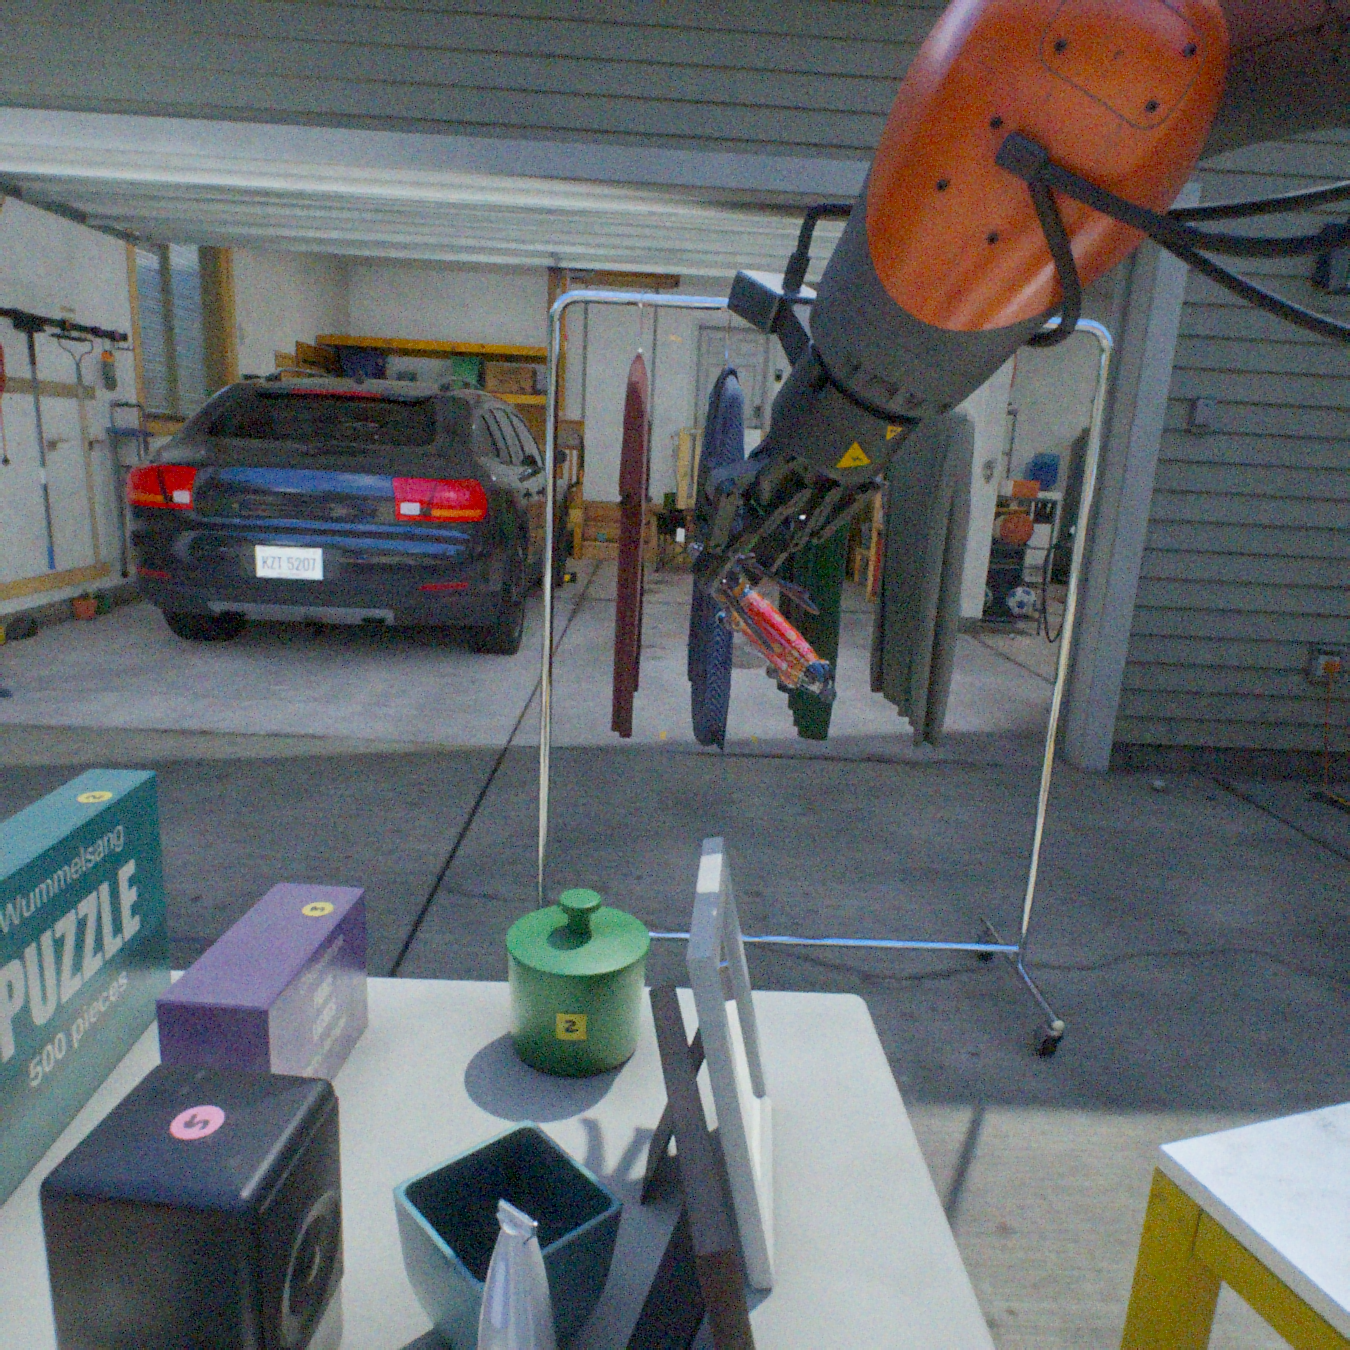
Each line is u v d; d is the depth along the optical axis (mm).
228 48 3339
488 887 2680
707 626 1880
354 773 3521
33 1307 521
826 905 2680
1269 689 3942
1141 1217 1614
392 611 4761
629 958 730
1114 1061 2039
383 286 10977
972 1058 2023
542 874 2122
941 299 433
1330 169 3499
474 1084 720
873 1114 710
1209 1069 2029
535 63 3373
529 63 3373
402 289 10989
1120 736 3974
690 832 3142
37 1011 614
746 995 675
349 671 5022
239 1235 396
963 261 417
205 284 7639
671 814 3288
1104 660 3867
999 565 7075
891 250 434
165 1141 425
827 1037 802
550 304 9969
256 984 620
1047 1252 1532
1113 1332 1396
